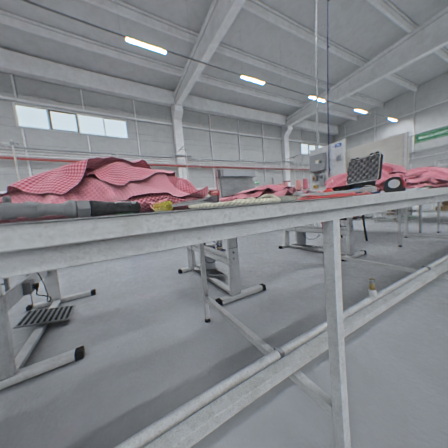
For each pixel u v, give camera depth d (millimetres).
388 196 623
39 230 219
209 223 320
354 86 11274
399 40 9539
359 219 4064
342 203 504
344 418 561
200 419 545
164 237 300
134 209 501
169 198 670
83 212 424
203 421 539
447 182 2429
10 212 348
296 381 691
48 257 235
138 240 282
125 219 259
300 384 677
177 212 293
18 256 223
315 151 4503
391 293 1138
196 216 308
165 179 836
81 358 1129
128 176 664
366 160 1286
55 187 595
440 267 1465
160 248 297
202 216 313
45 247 233
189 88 9594
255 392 618
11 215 350
